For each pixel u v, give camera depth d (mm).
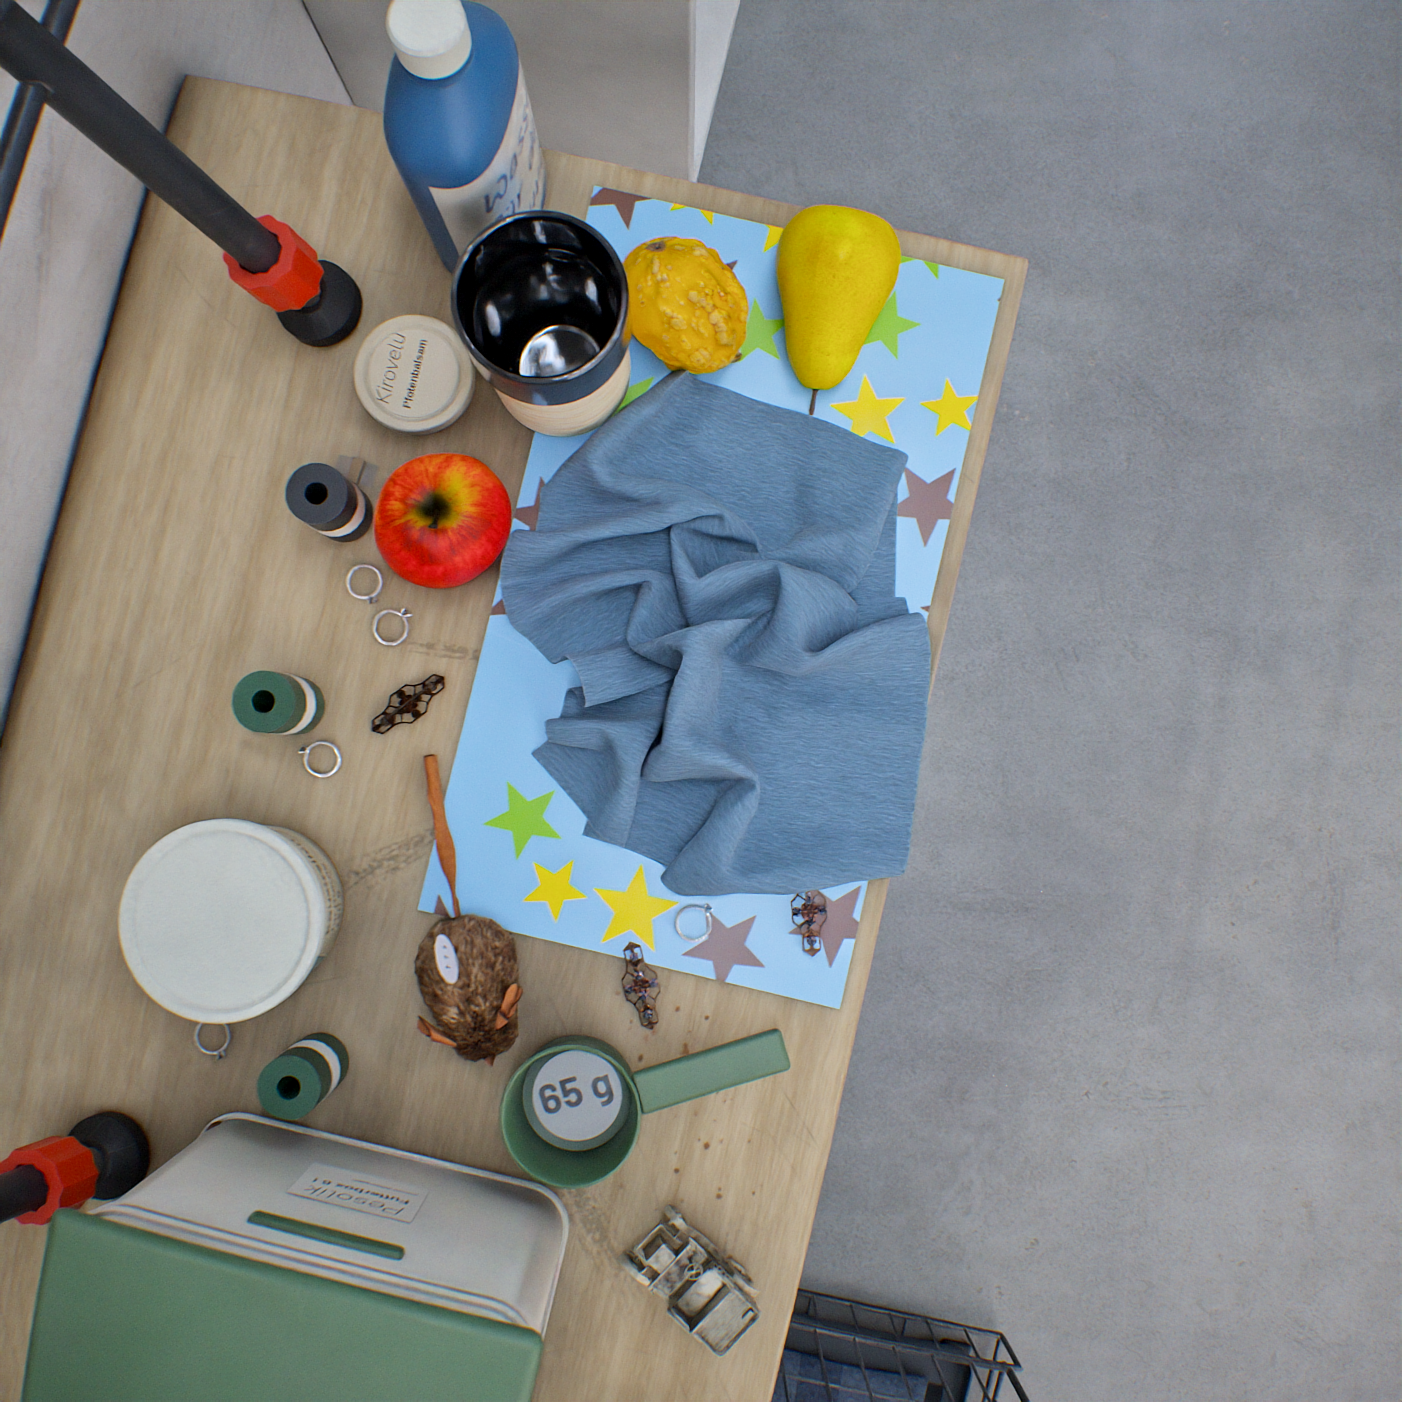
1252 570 1437
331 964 758
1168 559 1438
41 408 734
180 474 774
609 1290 748
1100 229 1459
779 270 738
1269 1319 1390
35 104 505
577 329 770
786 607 724
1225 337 1452
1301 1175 1400
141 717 766
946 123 1465
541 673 765
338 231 783
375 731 762
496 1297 582
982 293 778
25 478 735
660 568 767
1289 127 1467
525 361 769
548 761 761
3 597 741
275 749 765
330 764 765
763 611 753
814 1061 755
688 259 718
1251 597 1436
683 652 709
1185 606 1435
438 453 775
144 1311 547
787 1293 748
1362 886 1418
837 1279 1393
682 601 746
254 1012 682
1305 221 1460
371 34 967
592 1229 750
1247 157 1464
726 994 758
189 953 685
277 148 786
